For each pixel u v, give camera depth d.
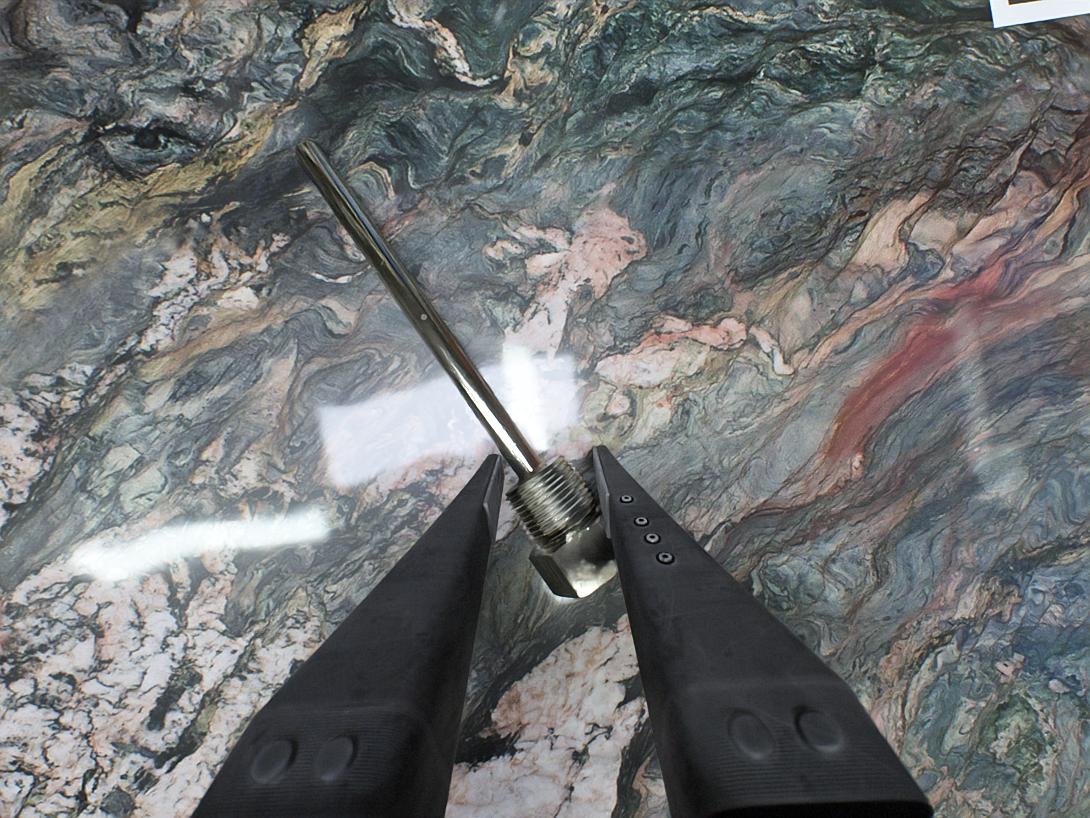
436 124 0.138
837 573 0.152
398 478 0.139
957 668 0.156
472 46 0.139
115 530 0.133
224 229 0.134
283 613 0.137
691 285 0.146
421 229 0.139
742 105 0.147
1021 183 0.155
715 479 0.148
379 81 0.137
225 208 0.134
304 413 0.137
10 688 0.131
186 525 0.134
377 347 0.138
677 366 0.146
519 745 0.144
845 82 0.149
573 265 0.143
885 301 0.152
